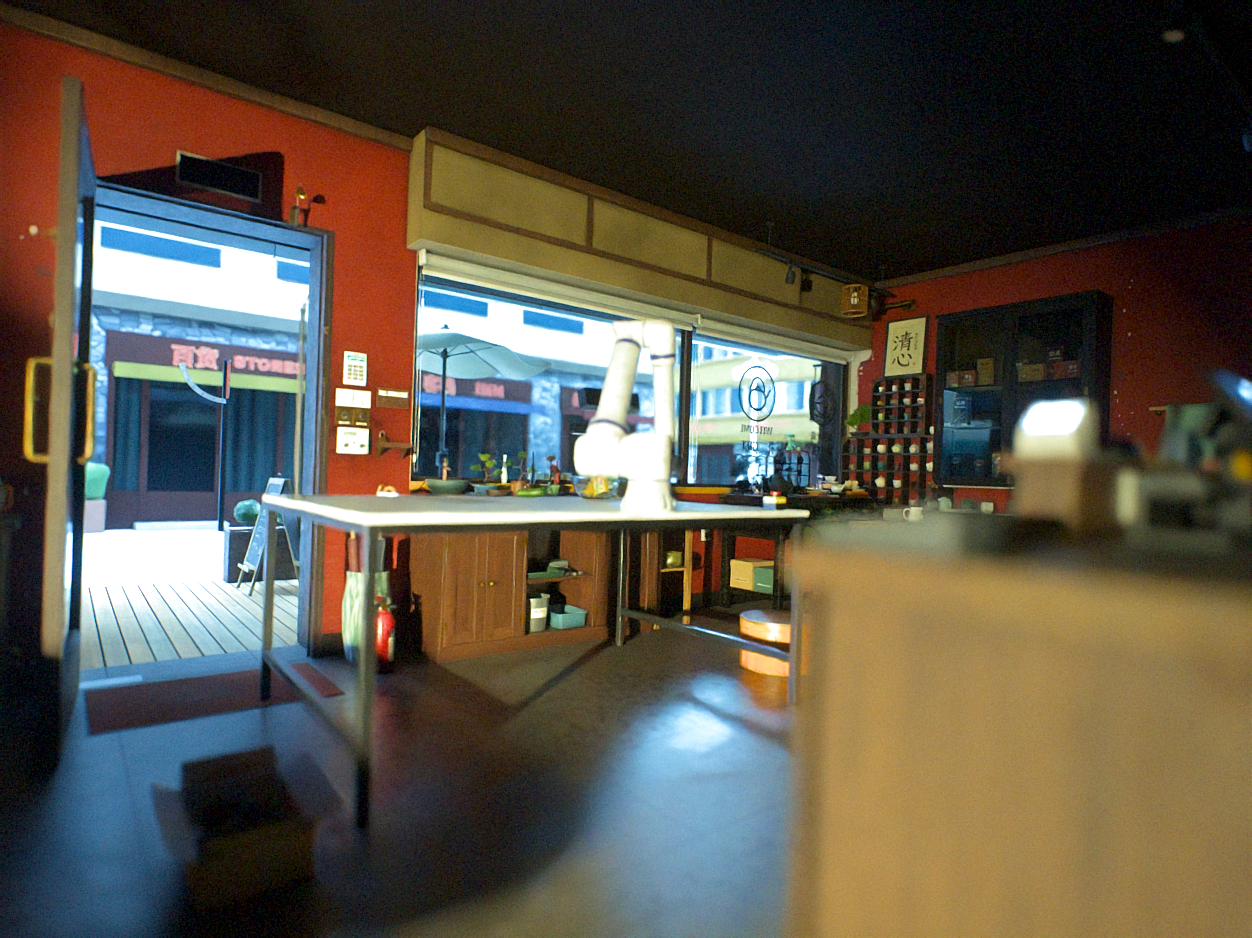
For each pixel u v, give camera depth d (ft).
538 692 10.269
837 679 2.554
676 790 7.205
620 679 11.057
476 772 7.479
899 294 19.935
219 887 5.087
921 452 18.982
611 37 9.378
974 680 2.174
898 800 2.358
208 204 10.614
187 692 9.713
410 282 12.595
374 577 6.301
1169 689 1.793
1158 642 1.791
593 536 13.536
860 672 2.482
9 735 8.062
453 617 11.695
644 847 6.079
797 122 11.444
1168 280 15.069
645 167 13.296
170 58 10.167
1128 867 1.851
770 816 6.713
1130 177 13.052
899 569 2.342
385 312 12.325
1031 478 3.724
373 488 12.251
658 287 15.397
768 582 16.523
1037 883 2.020
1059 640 1.993
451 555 11.653
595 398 17.797
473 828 6.307
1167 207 14.368
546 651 12.641
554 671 11.383
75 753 7.630
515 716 9.230
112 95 9.872
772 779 7.545
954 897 2.204
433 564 11.844
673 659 12.373
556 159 13.079
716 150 12.513
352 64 10.204
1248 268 14.053
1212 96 10.308
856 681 2.493
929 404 18.969
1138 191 13.648
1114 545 3.255
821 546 2.725
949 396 18.325
